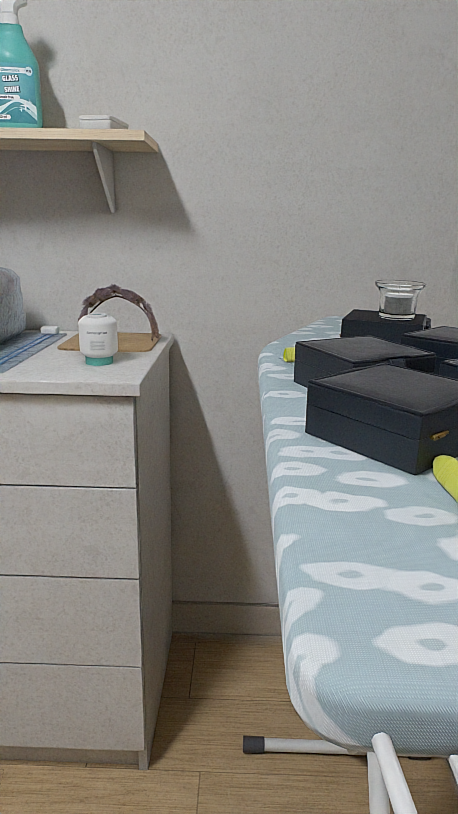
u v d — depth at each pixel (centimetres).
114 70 117.9
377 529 34.7
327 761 119.6
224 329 133.1
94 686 108.4
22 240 128.4
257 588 153.5
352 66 116.6
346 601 27.9
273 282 129.7
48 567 101.0
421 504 38.0
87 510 97.5
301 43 115.6
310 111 119.2
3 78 107.2
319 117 119.5
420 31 114.4
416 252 126.9
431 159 121.3
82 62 117.6
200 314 132.2
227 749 121.9
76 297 131.8
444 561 31.5
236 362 135.4
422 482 41.4
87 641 105.4
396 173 122.3
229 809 109.3
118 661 106.6
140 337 124.1
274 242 127.1
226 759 119.6
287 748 120.0
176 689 137.5
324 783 114.8
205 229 126.7
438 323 131.4
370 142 120.6
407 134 120.0
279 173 122.9
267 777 115.8
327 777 116.1
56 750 117.5
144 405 101.4
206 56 116.7
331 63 116.5
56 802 110.0
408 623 26.4
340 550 32.4
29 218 127.0
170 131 121.0
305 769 117.7
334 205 124.5
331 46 115.6
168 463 138.3
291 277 129.2
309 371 64.1
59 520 98.2
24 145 114.8
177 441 141.7
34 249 128.9
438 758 120.7
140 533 100.8
